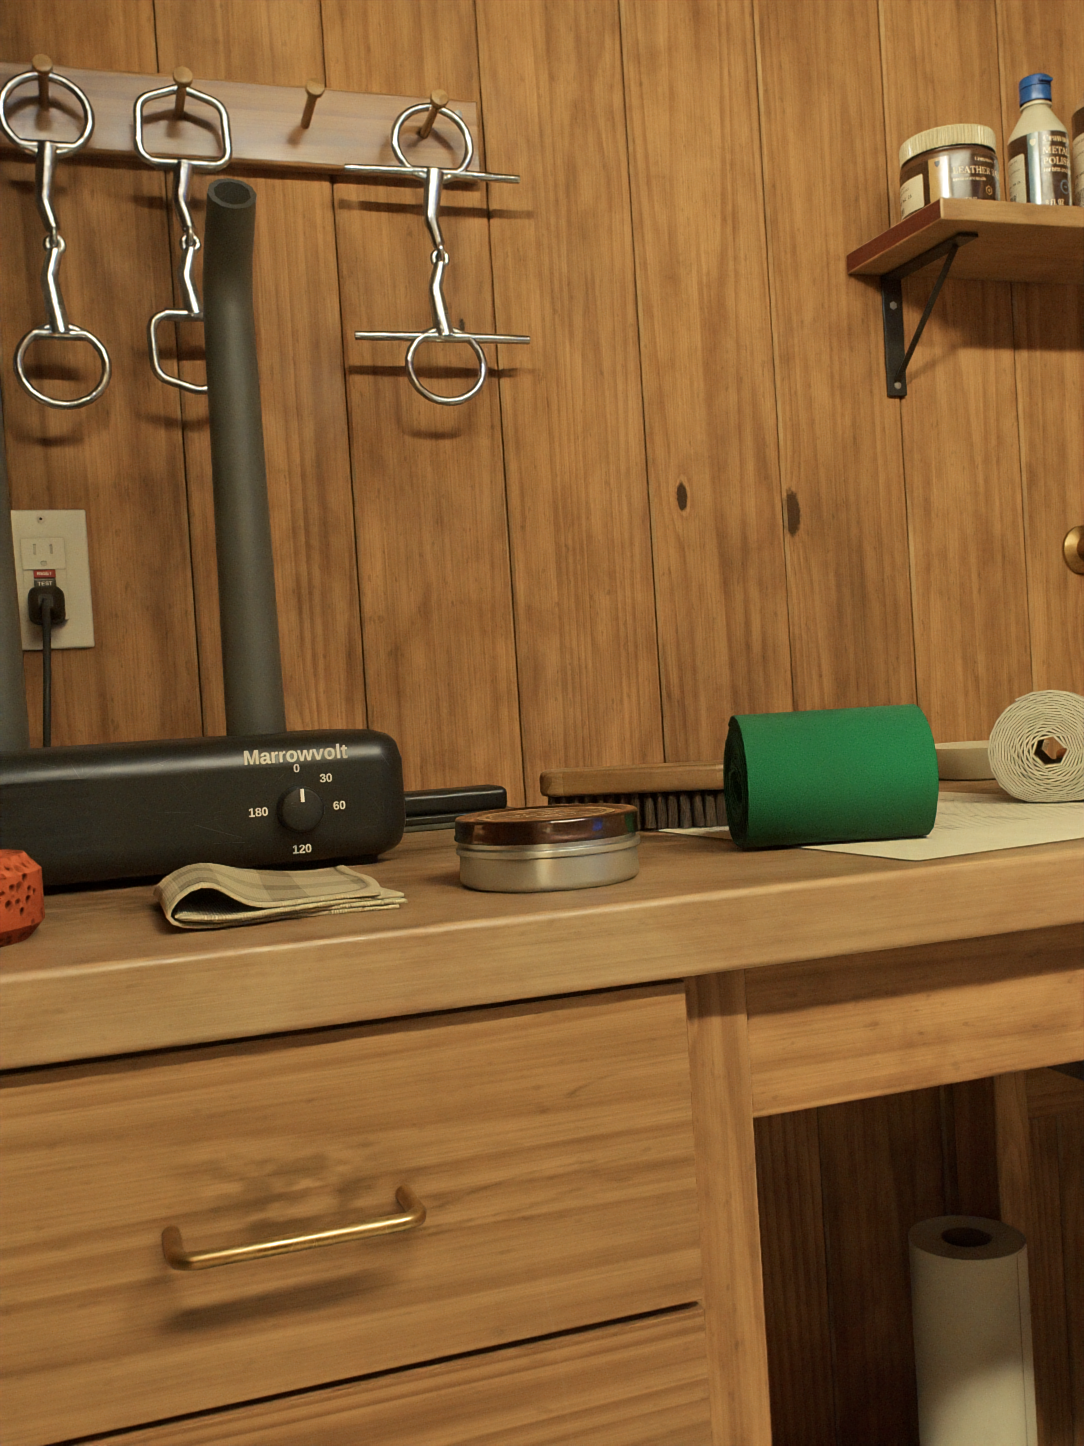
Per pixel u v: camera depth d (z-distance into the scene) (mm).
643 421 1299
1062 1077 1355
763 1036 705
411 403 1223
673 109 1306
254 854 826
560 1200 645
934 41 1400
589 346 1278
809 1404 1355
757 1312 698
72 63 1130
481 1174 632
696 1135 687
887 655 1383
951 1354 1208
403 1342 620
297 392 1190
